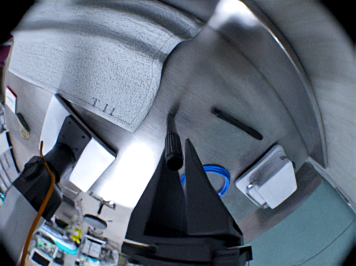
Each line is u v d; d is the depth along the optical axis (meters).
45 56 0.106
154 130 0.215
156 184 0.086
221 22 0.106
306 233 0.238
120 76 0.159
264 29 0.073
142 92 0.177
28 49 0.076
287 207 0.390
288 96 0.159
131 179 0.269
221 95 0.191
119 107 0.185
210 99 0.194
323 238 0.154
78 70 0.141
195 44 0.148
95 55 0.133
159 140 0.225
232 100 0.196
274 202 0.269
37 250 0.901
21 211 0.052
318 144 0.173
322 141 0.149
